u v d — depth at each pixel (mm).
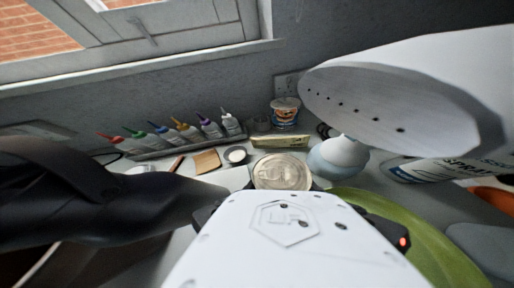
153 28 274
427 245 152
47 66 296
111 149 426
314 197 88
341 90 69
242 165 296
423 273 138
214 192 165
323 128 346
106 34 268
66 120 337
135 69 249
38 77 312
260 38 330
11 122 312
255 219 64
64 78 240
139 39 286
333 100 78
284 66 321
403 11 263
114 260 122
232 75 315
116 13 246
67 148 60
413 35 314
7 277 121
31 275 75
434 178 170
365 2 238
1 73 291
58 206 52
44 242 53
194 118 424
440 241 146
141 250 149
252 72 318
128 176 85
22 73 299
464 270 129
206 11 267
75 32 257
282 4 218
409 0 248
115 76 253
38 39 1461
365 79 55
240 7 272
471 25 320
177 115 398
